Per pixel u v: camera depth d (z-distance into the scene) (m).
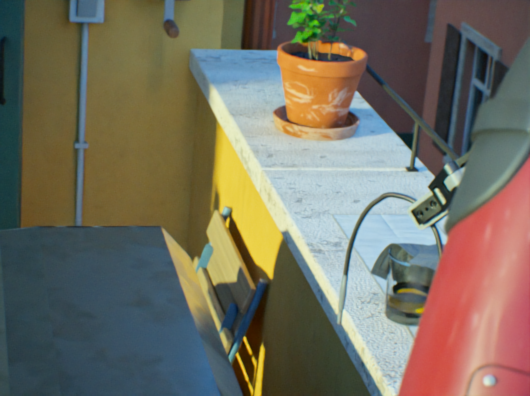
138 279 1.967
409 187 2.524
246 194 2.803
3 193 3.148
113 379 1.685
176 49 3.346
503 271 0.522
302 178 2.526
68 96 3.335
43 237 2.085
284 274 2.473
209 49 3.351
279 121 2.764
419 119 2.564
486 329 0.520
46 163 3.384
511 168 0.530
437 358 0.533
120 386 1.669
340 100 2.735
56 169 3.394
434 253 1.965
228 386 1.746
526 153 0.529
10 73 3.051
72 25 3.276
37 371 1.694
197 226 3.383
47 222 3.438
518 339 0.516
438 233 1.130
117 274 1.978
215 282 2.845
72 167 3.400
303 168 2.583
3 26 3.015
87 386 1.663
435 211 1.108
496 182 0.532
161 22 3.315
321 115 2.741
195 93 3.394
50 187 3.407
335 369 2.136
